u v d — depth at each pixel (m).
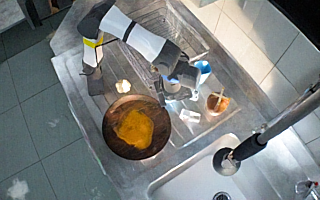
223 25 0.929
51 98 1.914
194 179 1.108
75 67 1.048
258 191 0.924
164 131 0.914
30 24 2.201
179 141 0.901
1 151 1.672
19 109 1.854
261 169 0.842
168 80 0.729
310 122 0.725
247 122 0.934
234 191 1.078
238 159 0.463
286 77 0.748
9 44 2.185
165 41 0.658
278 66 0.760
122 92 0.994
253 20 0.765
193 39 1.041
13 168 1.616
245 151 0.415
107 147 0.879
